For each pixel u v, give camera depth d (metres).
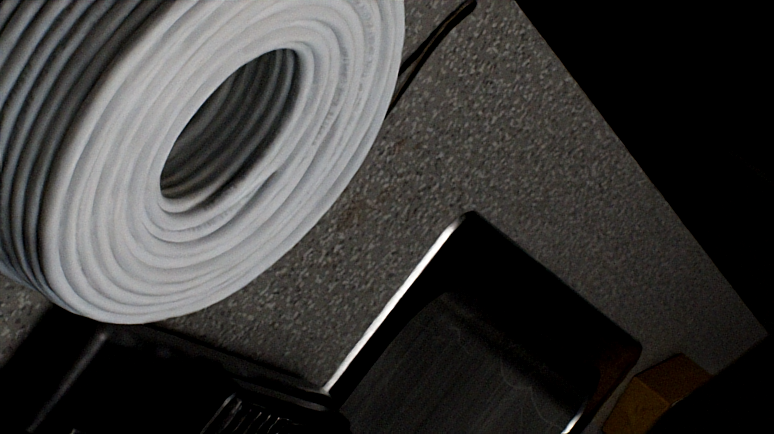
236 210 0.613
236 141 0.615
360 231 0.838
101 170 0.525
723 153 4.550
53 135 0.512
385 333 0.941
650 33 3.662
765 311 4.423
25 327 0.655
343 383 0.935
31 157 0.519
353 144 0.638
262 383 0.789
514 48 0.845
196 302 0.625
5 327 0.645
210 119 0.623
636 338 1.378
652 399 1.441
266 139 0.612
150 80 0.516
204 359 0.731
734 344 1.682
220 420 0.766
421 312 1.435
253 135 0.613
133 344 0.669
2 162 0.528
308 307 0.846
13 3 0.516
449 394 1.416
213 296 0.631
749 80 4.421
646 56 3.731
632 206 1.153
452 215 0.917
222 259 0.613
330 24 0.573
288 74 0.599
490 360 1.411
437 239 0.922
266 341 0.833
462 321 1.421
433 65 0.787
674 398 1.445
